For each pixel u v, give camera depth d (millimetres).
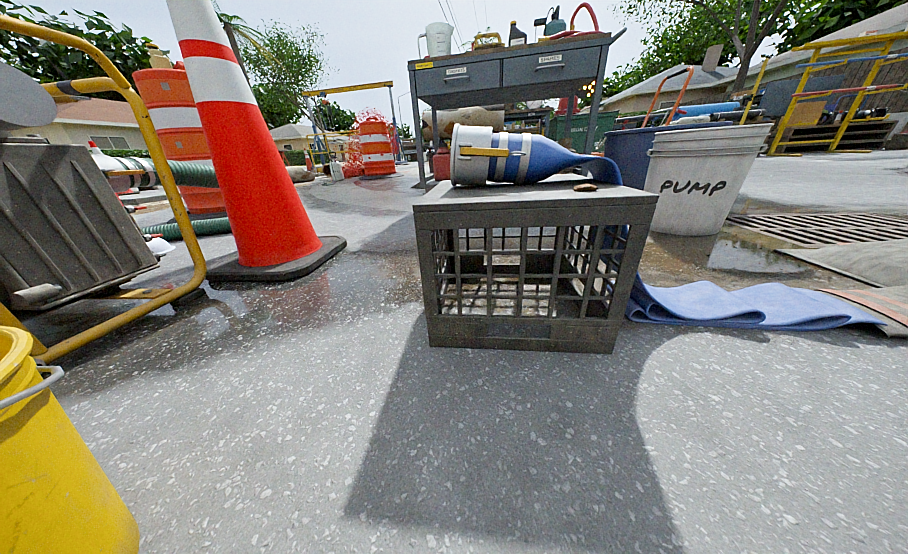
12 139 497
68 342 495
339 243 1009
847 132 3589
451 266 755
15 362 167
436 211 362
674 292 560
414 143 14439
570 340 432
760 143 791
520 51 1174
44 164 531
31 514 166
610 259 425
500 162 438
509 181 473
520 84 1227
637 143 1295
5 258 487
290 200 852
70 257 564
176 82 1513
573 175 573
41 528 170
